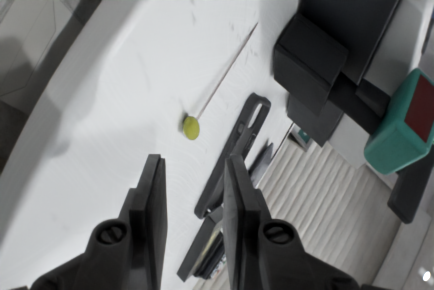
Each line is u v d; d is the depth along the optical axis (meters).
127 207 0.088
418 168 0.413
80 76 0.112
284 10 0.263
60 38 0.391
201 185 0.321
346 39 0.266
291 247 0.065
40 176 0.110
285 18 0.277
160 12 0.127
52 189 0.120
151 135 0.177
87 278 0.052
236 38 0.208
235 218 0.081
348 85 0.265
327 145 2.691
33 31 0.340
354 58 0.276
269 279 0.056
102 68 0.114
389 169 0.245
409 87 0.196
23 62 0.349
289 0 0.261
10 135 0.411
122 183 0.175
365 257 2.371
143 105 0.154
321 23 0.282
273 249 0.064
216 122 0.262
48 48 0.380
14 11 0.297
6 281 0.114
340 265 2.413
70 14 0.385
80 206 0.147
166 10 0.129
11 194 0.108
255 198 0.080
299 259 0.061
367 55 0.255
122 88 0.132
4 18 0.289
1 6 0.297
